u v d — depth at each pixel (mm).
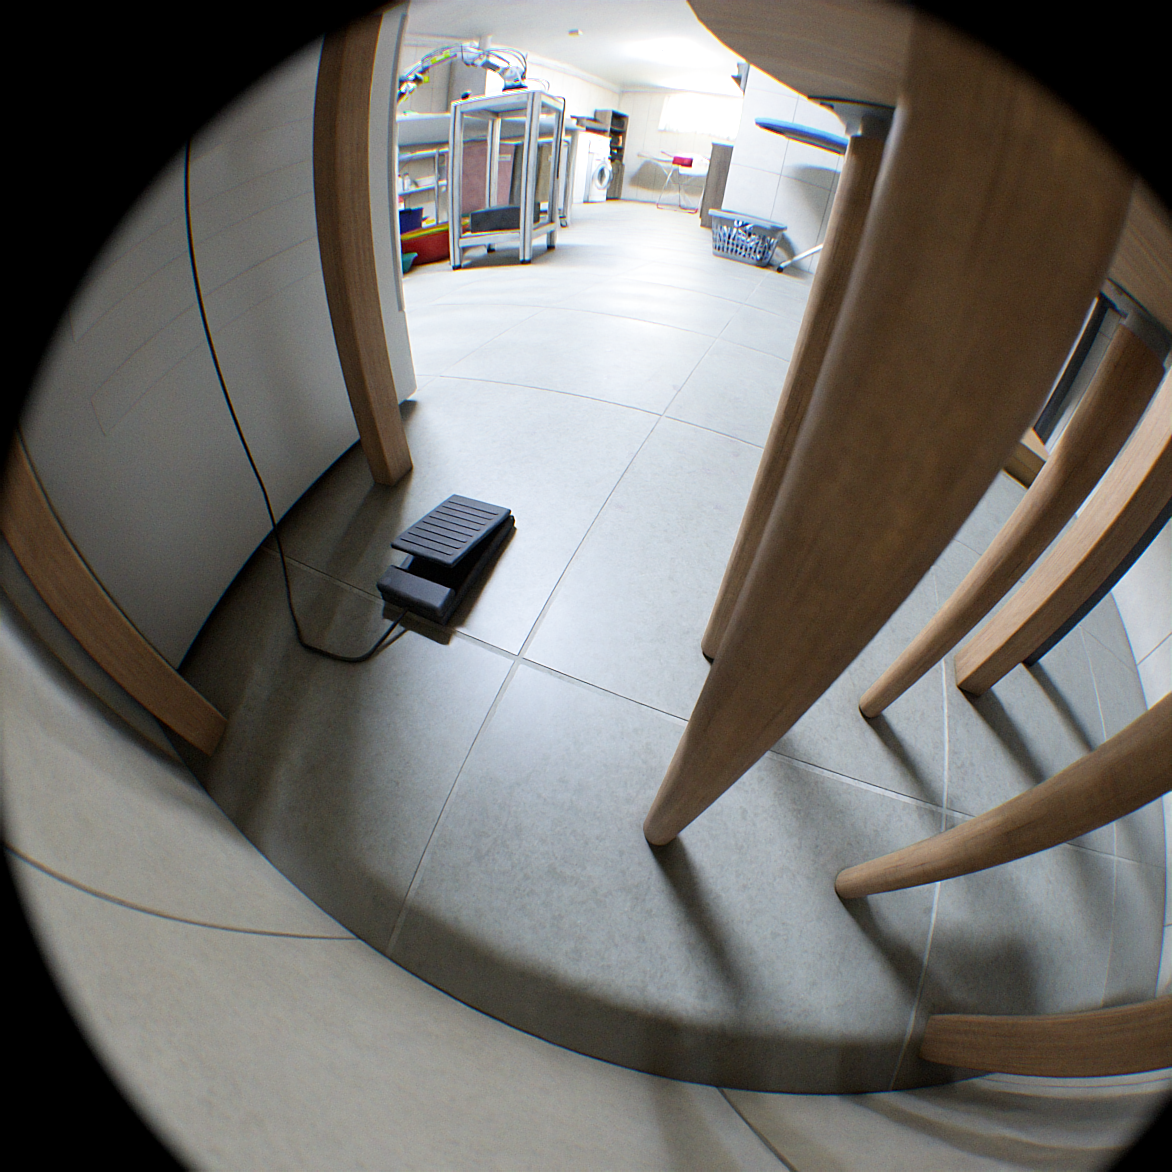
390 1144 59
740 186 1574
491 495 502
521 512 492
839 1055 244
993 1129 90
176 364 168
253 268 193
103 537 150
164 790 171
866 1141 126
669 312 949
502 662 394
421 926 270
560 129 898
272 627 374
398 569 395
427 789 326
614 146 4014
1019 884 324
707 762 160
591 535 484
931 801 370
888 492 57
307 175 160
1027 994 253
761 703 115
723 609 360
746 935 300
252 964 105
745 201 1653
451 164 794
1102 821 100
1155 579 512
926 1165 79
